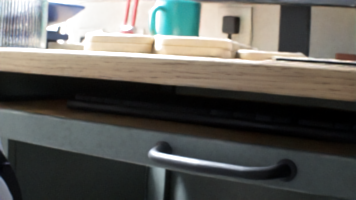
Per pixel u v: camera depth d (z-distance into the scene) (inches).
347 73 18.04
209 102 30.86
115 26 56.19
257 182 20.23
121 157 23.46
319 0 37.99
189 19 38.53
